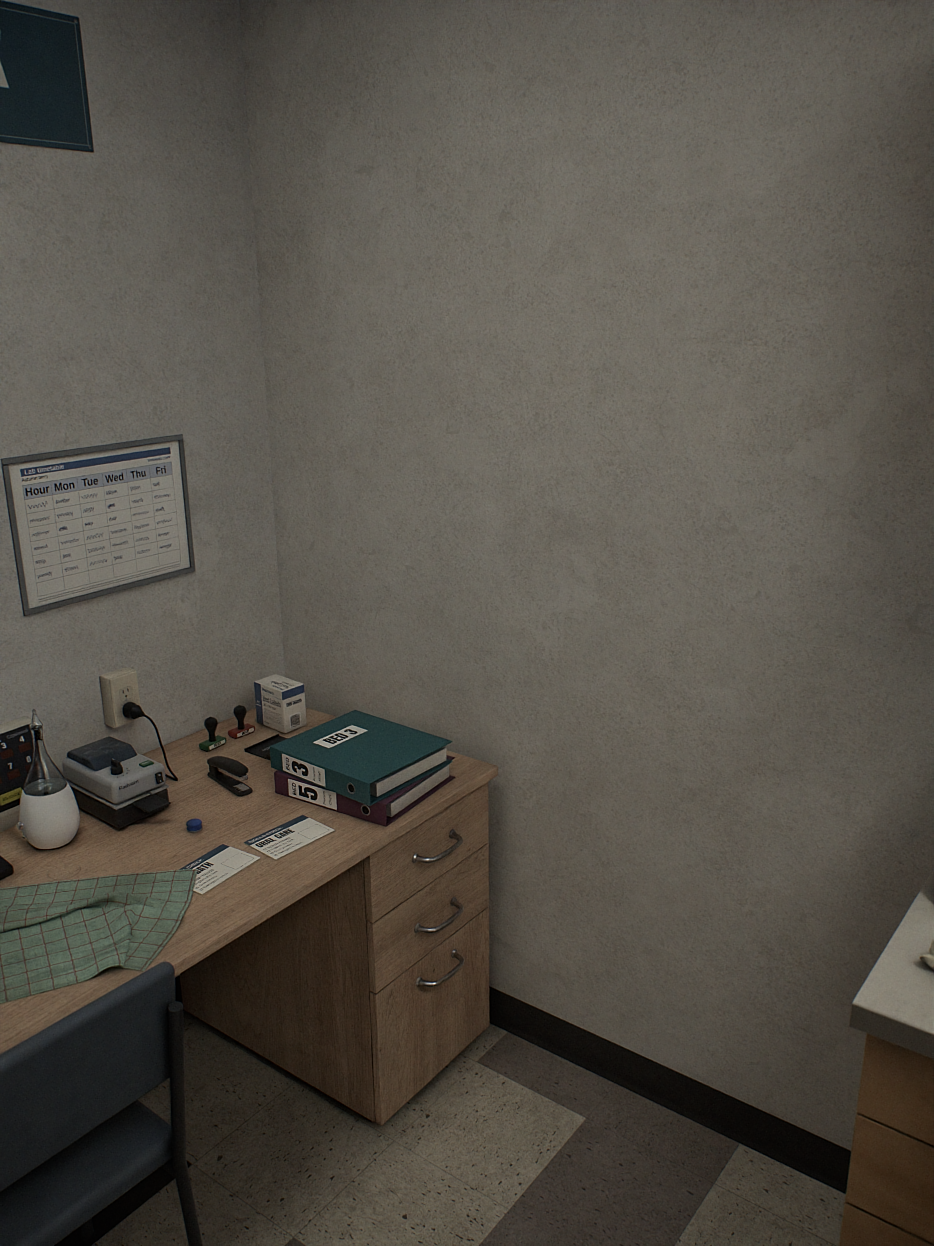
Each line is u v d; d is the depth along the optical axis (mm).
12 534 2107
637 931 2307
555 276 2021
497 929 2568
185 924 1790
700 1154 2242
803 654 1912
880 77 1602
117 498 2290
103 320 2190
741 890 2119
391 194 2204
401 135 2152
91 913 1808
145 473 2337
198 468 2456
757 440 1863
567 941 2439
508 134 2005
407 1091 2347
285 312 2472
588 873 2349
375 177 2218
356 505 2492
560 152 1950
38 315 2074
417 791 2206
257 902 1852
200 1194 2158
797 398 1801
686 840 2169
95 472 2235
